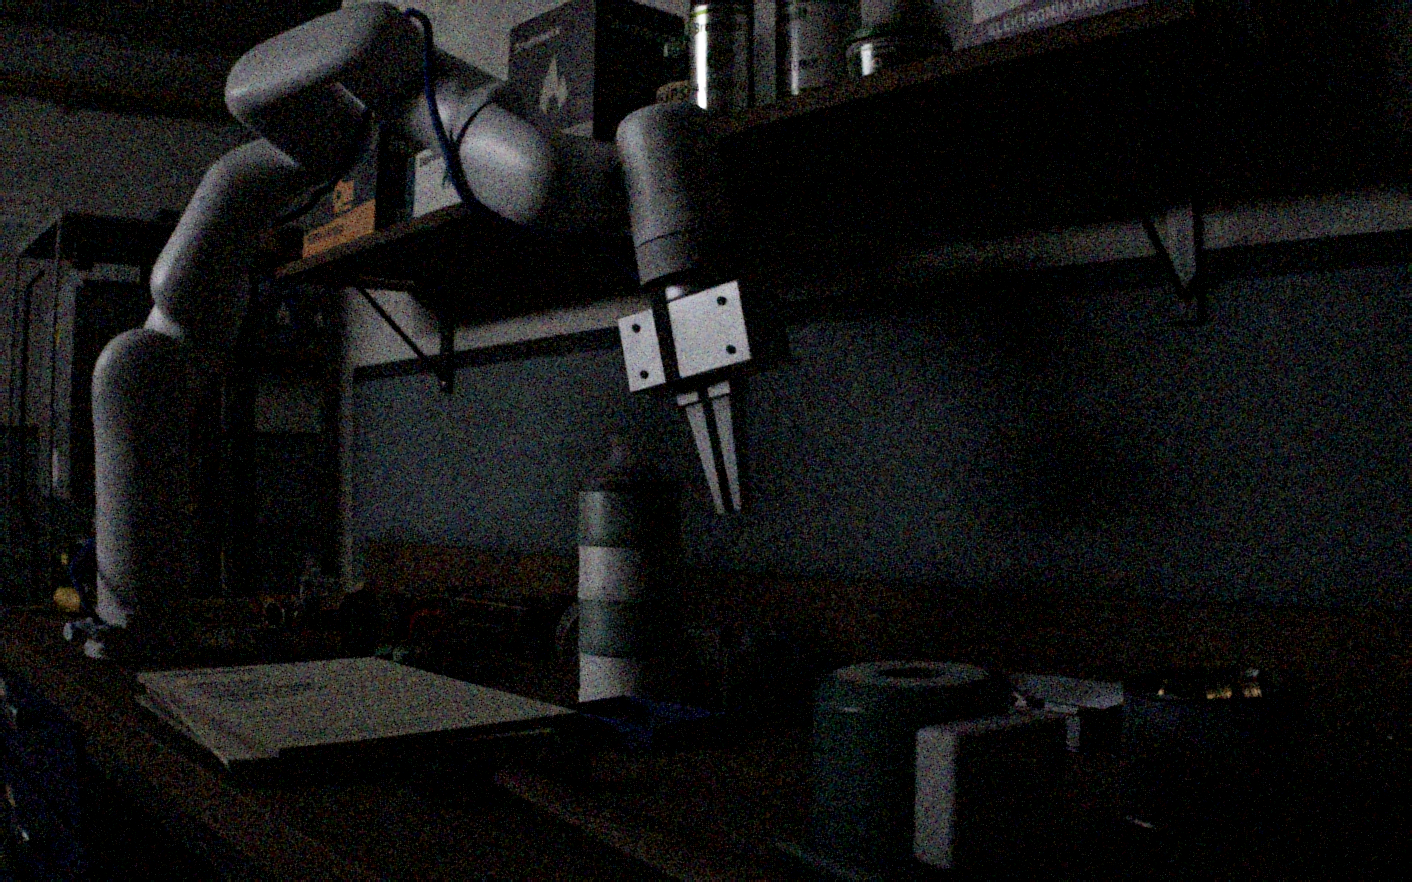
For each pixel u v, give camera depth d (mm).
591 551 912
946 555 1045
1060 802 484
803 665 844
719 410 878
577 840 567
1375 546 767
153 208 4262
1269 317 830
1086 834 560
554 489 1466
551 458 1472
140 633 1052
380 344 1808
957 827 455
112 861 1002
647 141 870
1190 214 870
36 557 1935
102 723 842
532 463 1501
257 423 4565
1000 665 977
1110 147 800
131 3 3865
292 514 4661
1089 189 943
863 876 480
